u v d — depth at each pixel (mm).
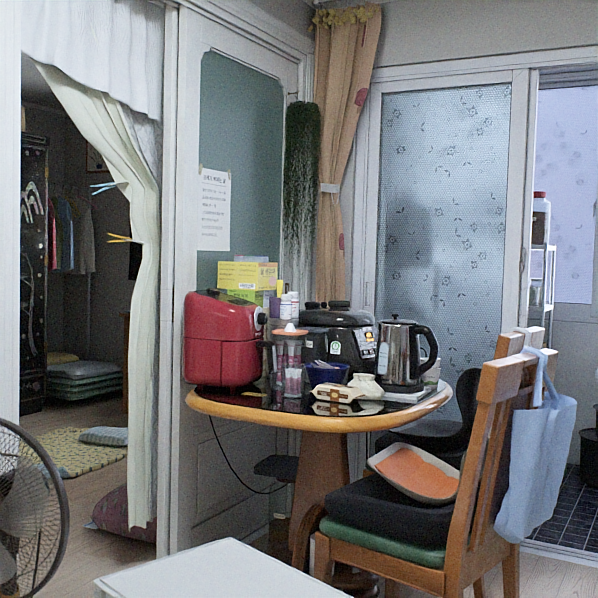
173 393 2544
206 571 1705
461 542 1744
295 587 1636
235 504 2914
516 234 2917
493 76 2936
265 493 2964
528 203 2926
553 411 1819
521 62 2874
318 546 2000
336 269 3170
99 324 5912
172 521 2568
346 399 2214
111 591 1593
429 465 2180
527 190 2926
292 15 3048
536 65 2848
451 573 1762
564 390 4202
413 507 1841
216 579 1665
